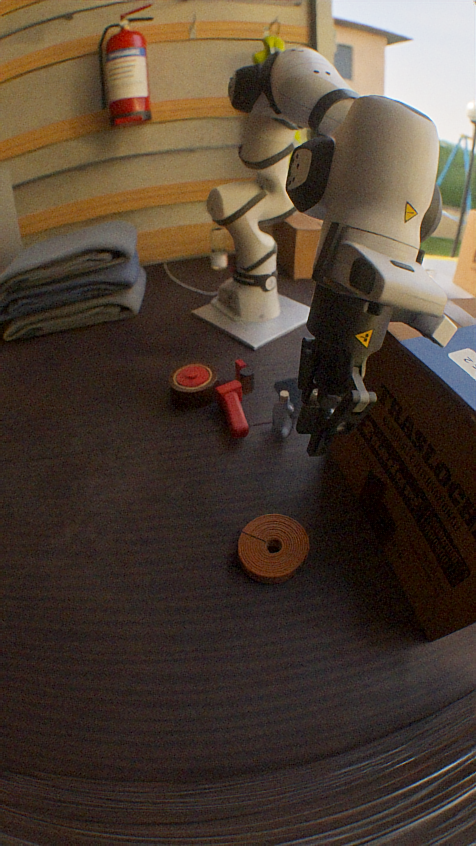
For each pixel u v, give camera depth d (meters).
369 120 0.185
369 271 0.215
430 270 1.328
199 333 0.946
